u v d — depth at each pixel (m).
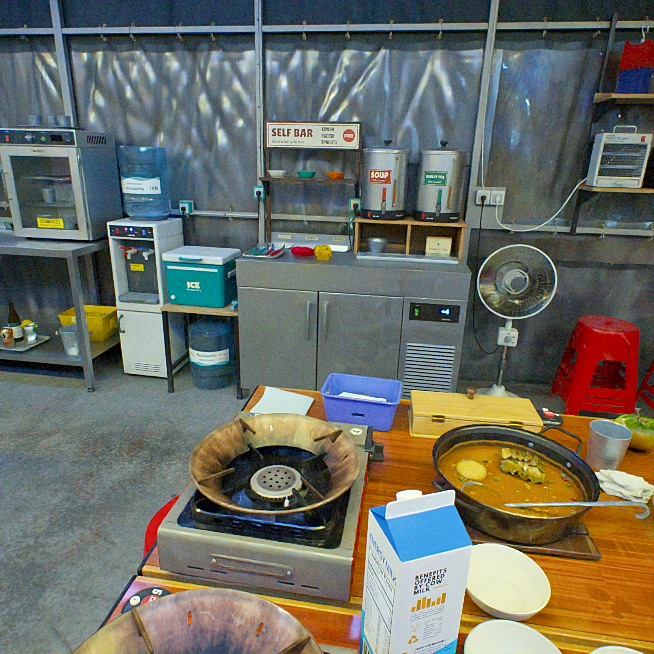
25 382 2.963
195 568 0.724
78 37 2.837
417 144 2.753
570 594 0.714
